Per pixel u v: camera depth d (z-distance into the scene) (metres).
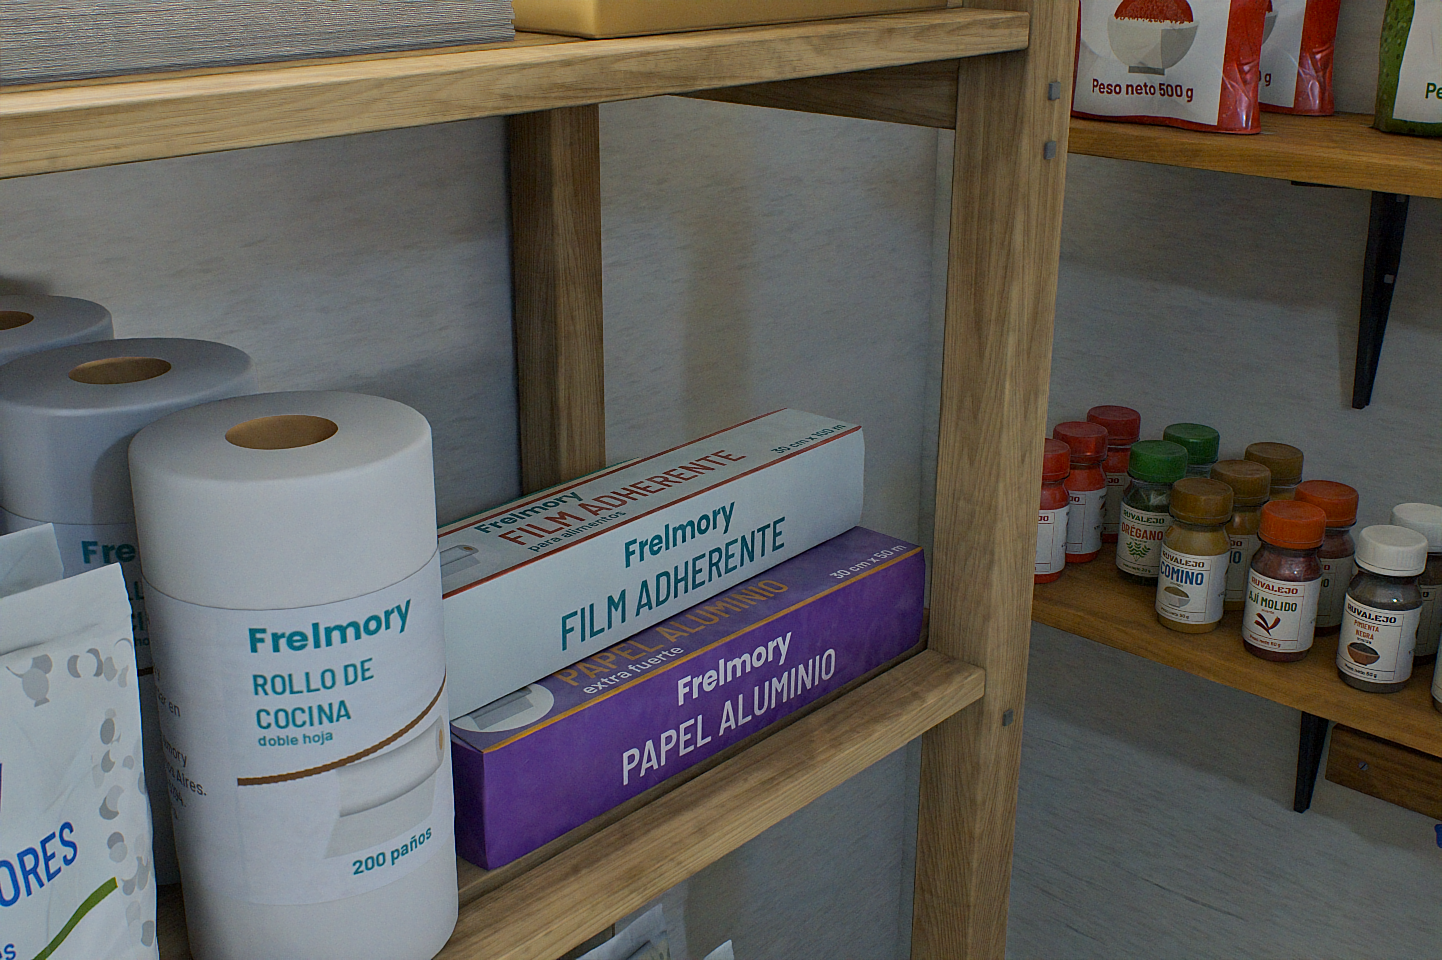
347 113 0.527
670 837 0.766
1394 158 1.019
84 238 0.899
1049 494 1.268
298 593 0.589
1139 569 1.284
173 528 0.586
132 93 0.486
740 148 1.283
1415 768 1.306
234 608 0.589
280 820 0.618
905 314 1.506
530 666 0.772
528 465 1.167
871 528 1.547
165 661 0.614
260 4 0.561
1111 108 1.152
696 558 0.851
